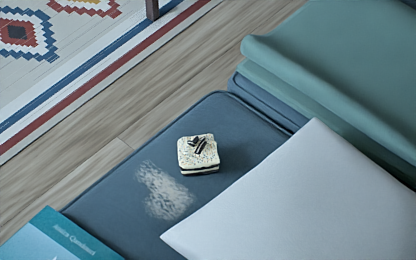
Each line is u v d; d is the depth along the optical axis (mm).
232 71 3018
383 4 2467
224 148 2278
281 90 2351
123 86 2988
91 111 2931
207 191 2203
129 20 3146
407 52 2386
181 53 3065
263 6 3183
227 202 2054
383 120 2207
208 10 3168
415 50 2387
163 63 3041
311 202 2028
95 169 2804
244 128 2318
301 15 2469
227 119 2336
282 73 2319
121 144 2856
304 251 1961
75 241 2099
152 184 2219
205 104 2369
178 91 2973
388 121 2217
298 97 2337
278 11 3169
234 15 3160
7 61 3049
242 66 2399
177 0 3197
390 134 2180
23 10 3181
